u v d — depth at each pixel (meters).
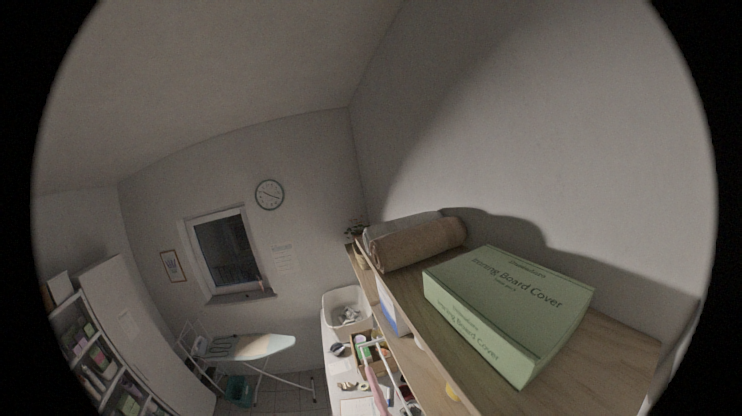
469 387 0.141
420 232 0.446
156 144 0.789
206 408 0.749
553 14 0.103
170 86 0.416
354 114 1.369
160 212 1.128
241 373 1.516
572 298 0.144
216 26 0.291
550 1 0.091
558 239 0.228
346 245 1.592
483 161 0.375
